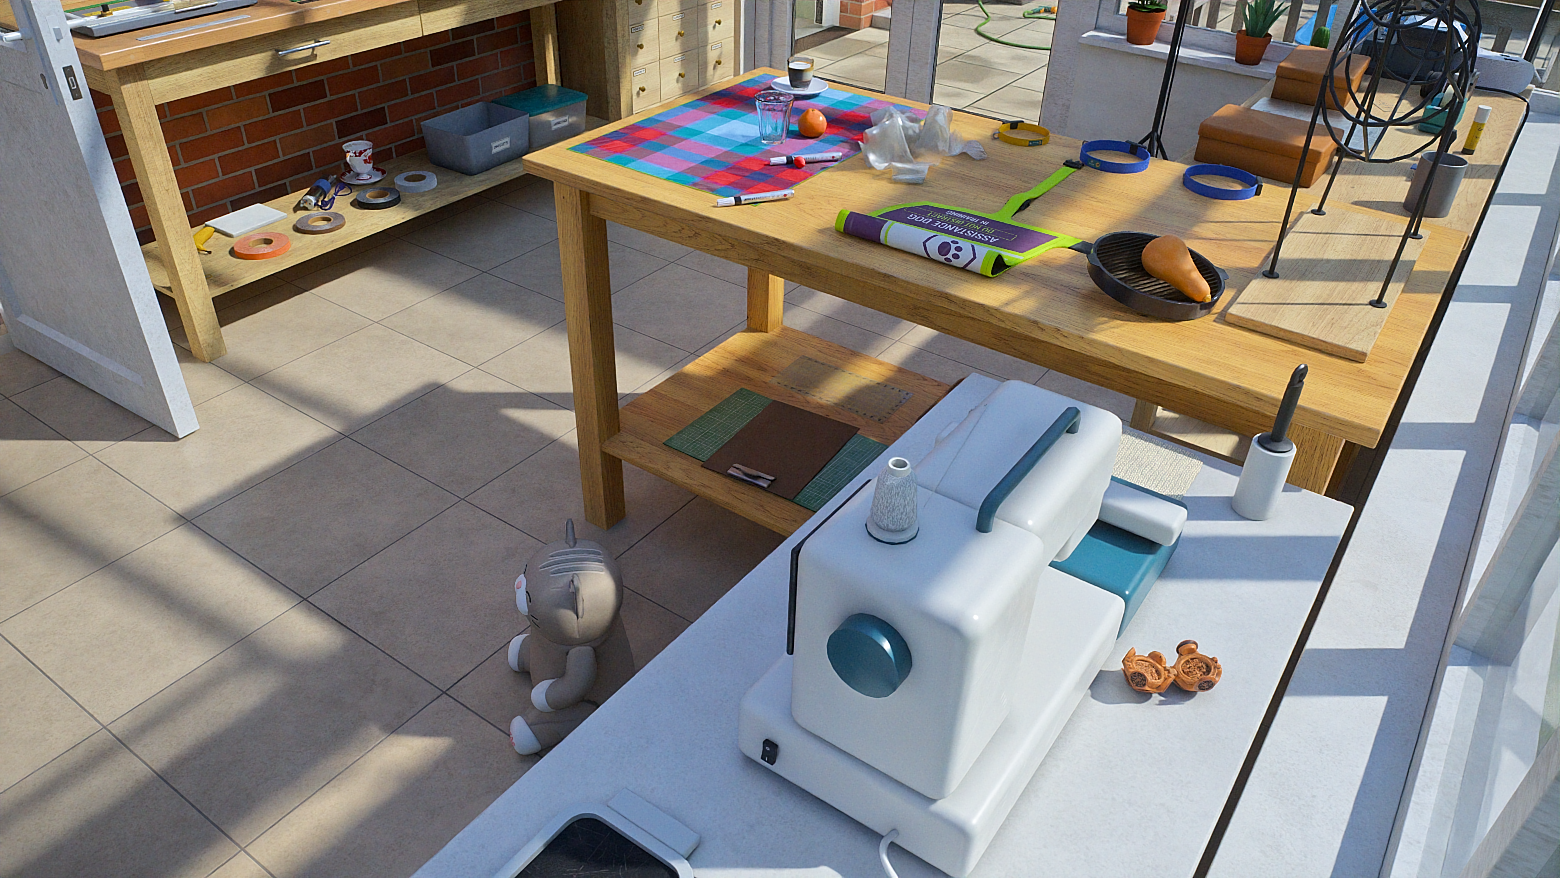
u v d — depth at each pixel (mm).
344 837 1893
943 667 829
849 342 3369
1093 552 1206
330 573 2447
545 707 1968
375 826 1913
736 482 2348
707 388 2656
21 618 2303
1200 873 1880
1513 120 2533
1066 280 1718
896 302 1821
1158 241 1607
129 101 2734
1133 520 1210
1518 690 1439
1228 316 1610
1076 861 979
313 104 3717
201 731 2072
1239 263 1789
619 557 2519
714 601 2407
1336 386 1476
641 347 3310
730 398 2616
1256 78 3864
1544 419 1877
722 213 1897
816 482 2351
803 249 1799
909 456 1488
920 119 2337
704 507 2679
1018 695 1026
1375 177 2193
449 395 3062
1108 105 4216
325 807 1942
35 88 2372
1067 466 962
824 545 865
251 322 3375
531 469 2788
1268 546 1350
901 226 1776
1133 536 1231
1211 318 1627
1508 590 1349
